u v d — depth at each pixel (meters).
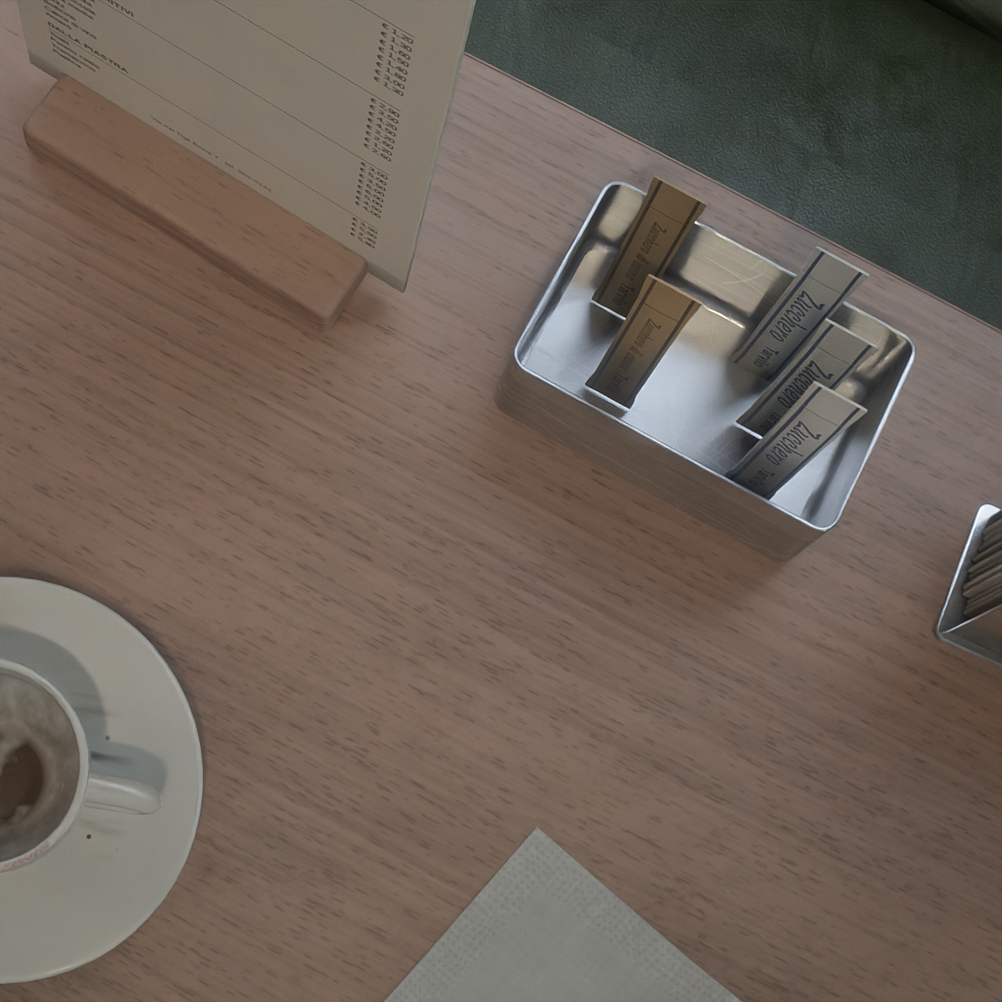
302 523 0.611
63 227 0.642
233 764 0.582
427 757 0.586
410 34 0.475
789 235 0.657
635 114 0.992
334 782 0.582
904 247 0.974
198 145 0.625
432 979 0.561
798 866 0.580
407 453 0.621
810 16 1.020
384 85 0.508
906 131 0.999
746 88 1.001
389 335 0.635
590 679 0.598
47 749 0.561
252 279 0.626
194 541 0.606
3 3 0.670
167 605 0.598
